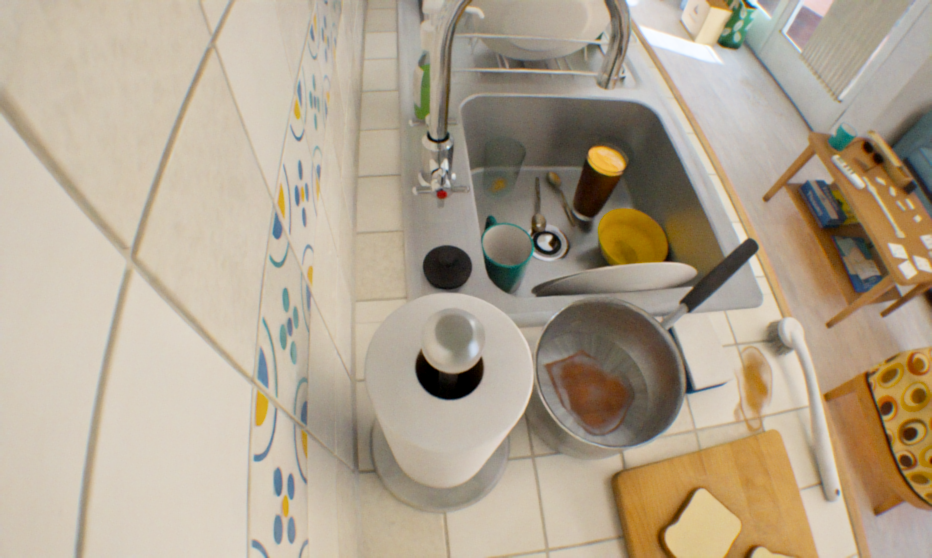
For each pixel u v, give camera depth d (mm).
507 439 473
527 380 269
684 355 513
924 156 1677
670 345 460
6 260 61
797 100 2359
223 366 159
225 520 142
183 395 126
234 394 167
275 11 230
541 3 641
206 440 138
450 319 229
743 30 2496
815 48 2126
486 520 442
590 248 822
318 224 364
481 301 292
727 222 653
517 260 771
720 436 498
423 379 327
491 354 276
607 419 496
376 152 669
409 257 579
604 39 890
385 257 582
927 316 1721
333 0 443
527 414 488
